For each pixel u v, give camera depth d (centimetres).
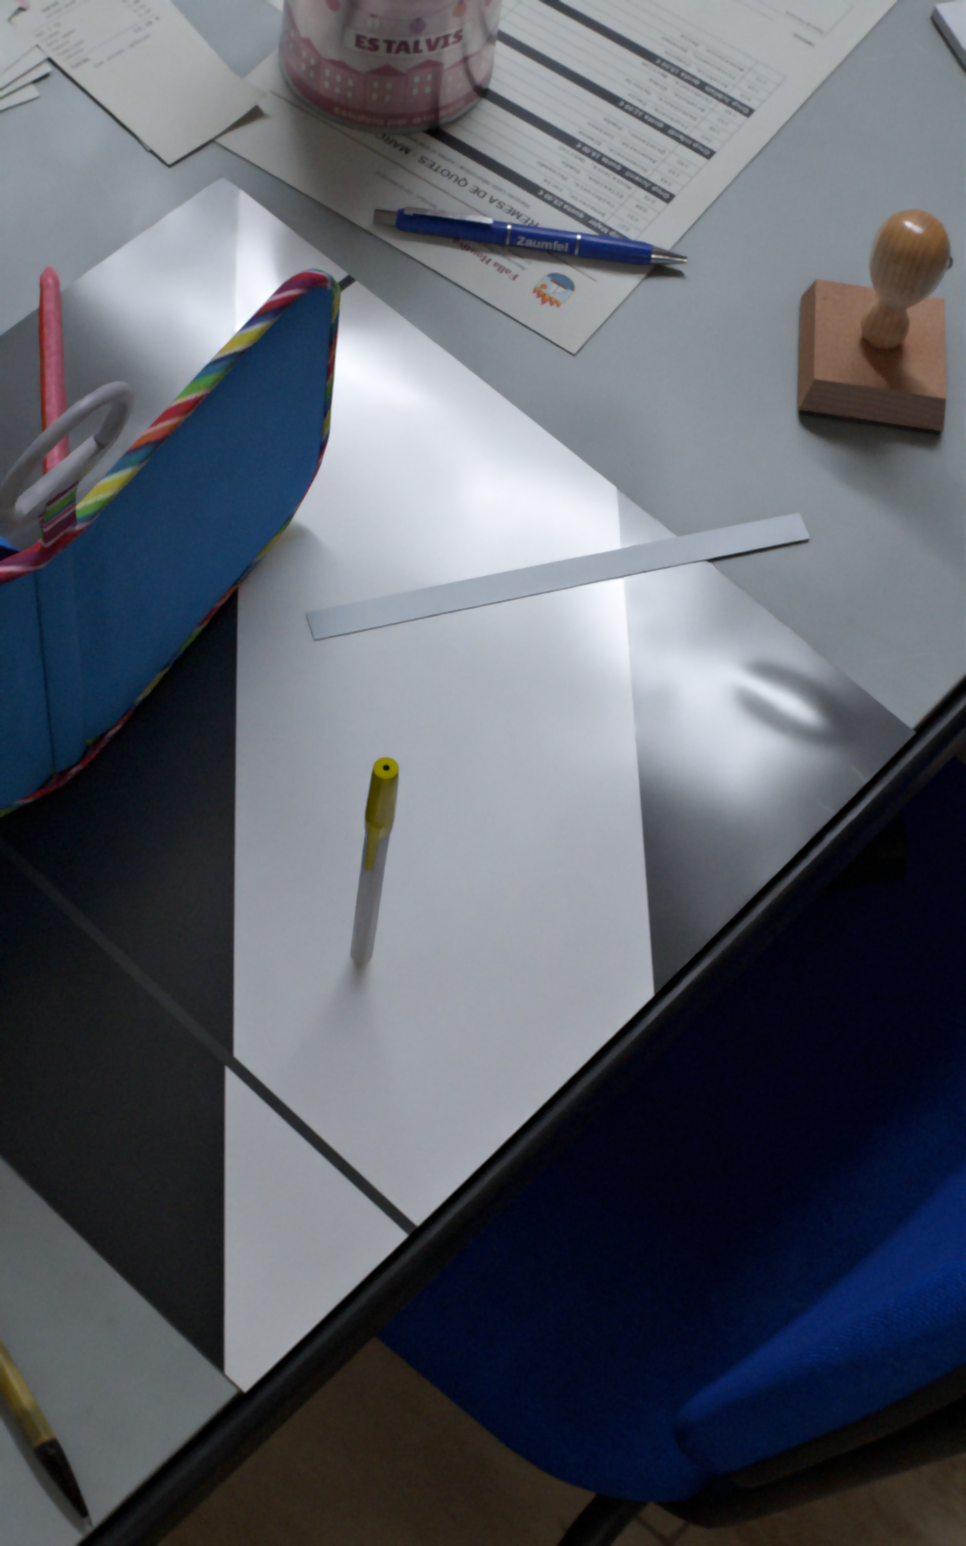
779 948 127.7
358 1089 93.7
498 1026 95.4
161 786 98.9
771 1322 118.2
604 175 115.9
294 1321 89.3
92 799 98.4
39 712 93.8
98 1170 91.3
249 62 117.5
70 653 91.7
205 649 102.0
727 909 98.5
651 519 106.9
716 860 99.5
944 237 103.7
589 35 120.2
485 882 98.2
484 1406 116.4
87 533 87.0
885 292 105.5
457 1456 161.1
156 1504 85.8
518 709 101.9
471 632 103.4
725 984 100.1
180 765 99.4
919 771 102.8
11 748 93.8
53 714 94.5
